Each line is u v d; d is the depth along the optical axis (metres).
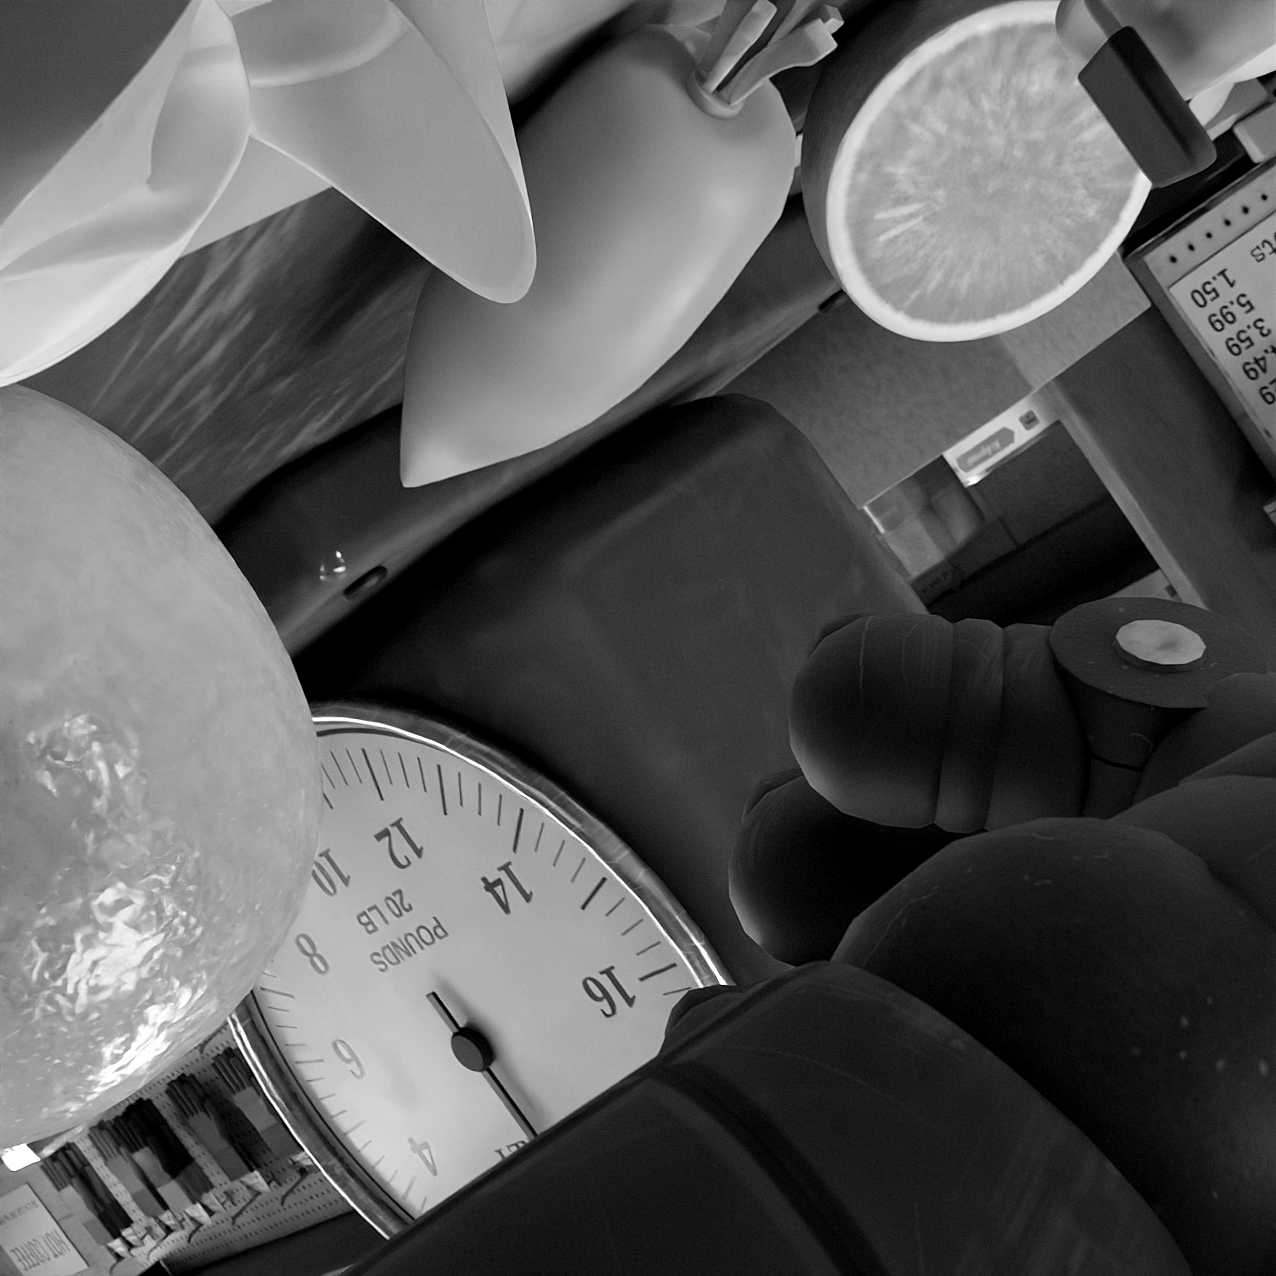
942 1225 0.071
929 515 2.265
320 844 0.611
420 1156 0.660
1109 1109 0.076
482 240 0.183
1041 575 2.451
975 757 0.133
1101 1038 0.076
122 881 0.197
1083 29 0.157
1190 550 2.063
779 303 0.589
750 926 0.151
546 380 0.331
